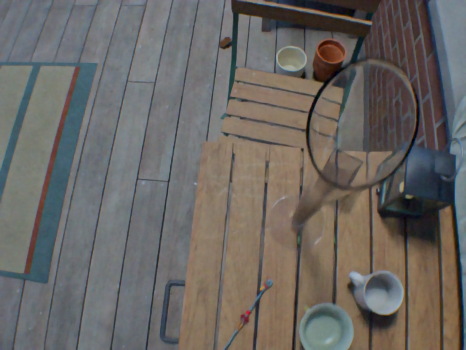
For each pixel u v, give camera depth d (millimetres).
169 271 1467
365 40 1710
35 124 1690
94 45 1837
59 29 1881
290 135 1144
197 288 741
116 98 1729
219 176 817
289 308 724
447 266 740
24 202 1564
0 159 1634
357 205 789
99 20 1891
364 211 784
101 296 1436
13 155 1640
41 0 1959
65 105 1719
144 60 1796
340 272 744
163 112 1699
